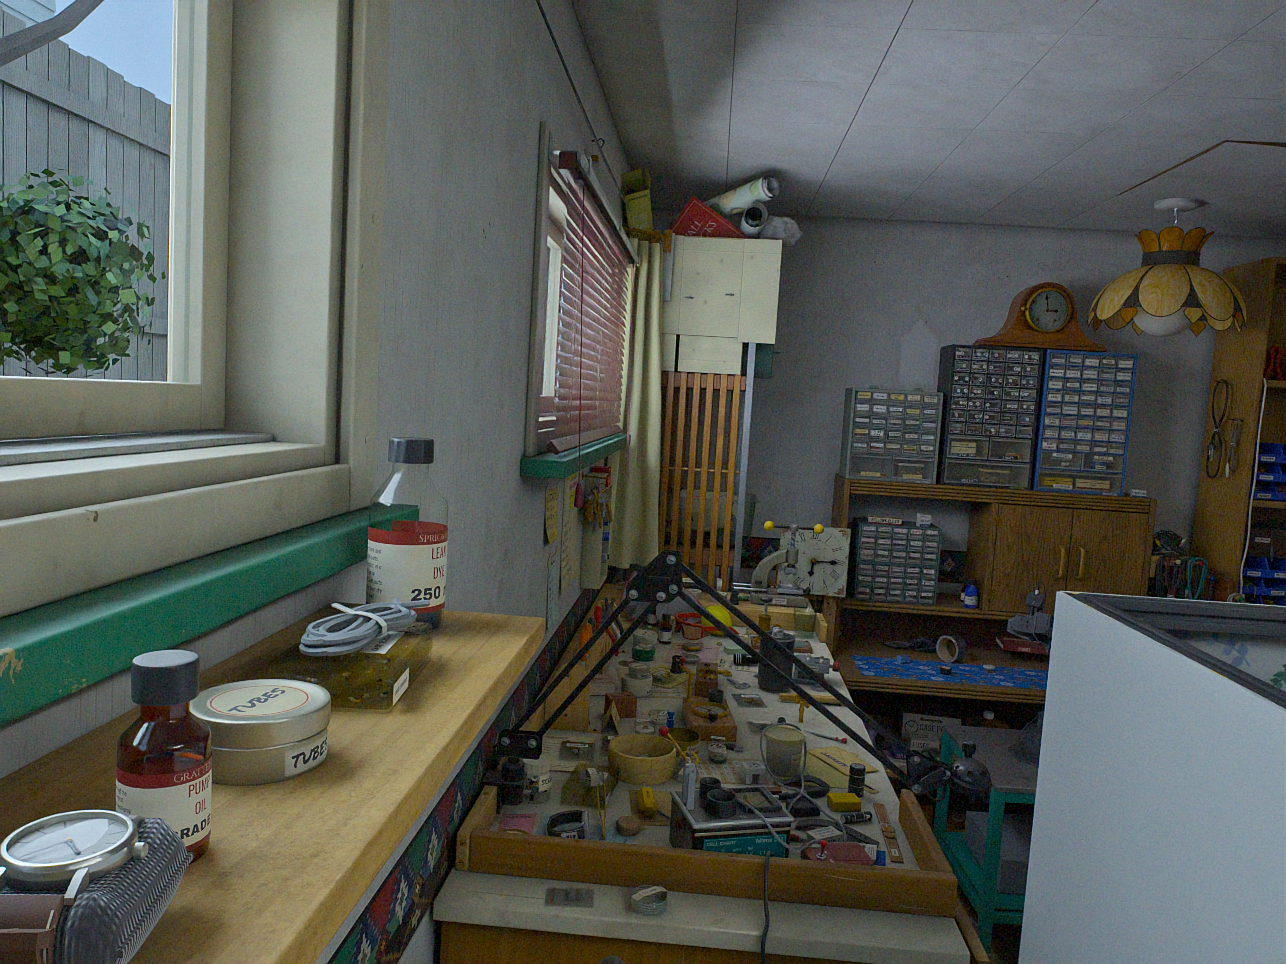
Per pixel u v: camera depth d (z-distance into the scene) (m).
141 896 0.284
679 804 1.273
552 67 1.573
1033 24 1.680
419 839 1.086
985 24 1.694
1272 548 3.215
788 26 1.757
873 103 2.169
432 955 1.177
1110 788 0.915
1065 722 1.031
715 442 3.607
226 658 0.612
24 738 0.430
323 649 0.531
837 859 1.230
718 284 2.858
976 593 3.307
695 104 2.256
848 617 3.592
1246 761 0.700
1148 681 0.855
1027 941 1.097
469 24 1.070
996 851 2.500
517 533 1.539
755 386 3.577
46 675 0.378
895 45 1.817
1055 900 1.026
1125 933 0.866
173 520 0.520
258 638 0.655
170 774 0.339
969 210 3.234
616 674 2.112
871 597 3.343
